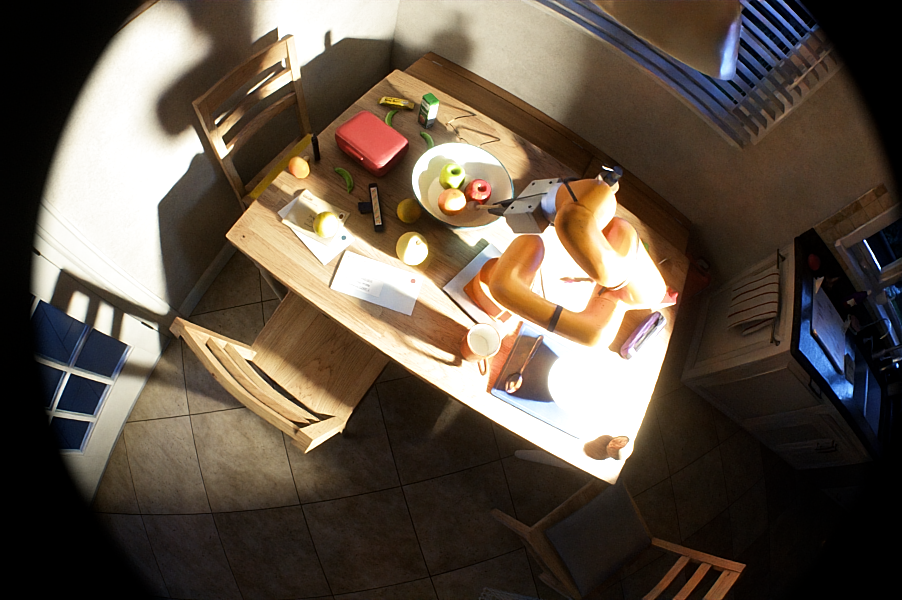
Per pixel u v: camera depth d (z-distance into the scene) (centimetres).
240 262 165.7
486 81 176.5
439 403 169.3
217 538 122.8
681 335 213.0
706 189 160.5
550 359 105.0
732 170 143.0
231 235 94.5
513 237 114.9
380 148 105.4
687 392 202.1
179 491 124.4
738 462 196.8
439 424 166.3
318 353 120.2
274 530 132.6
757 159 129.9
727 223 167.5
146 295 112.5
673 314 121.4
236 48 91.3
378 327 97.4
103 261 81.9
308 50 126.5
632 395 108.3
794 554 185.1
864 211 103.4
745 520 185.0
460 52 169.5
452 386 97.2
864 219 105.8
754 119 115.8
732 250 178.3
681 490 182.0
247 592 117.1
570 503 123.4
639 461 182.0
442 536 150.0
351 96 184.1
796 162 116.7
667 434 190.7
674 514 176.5
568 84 157.4
